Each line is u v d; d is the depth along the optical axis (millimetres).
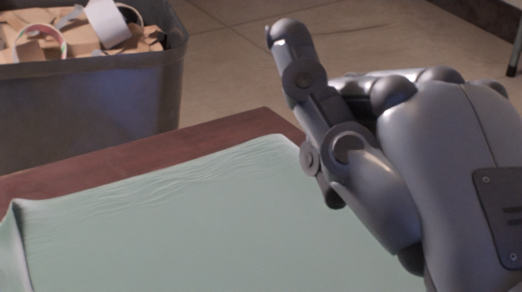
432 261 483
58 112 2141
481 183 487
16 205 1186
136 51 2241
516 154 505
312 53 522
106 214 1205
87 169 1278
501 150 501
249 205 1230
